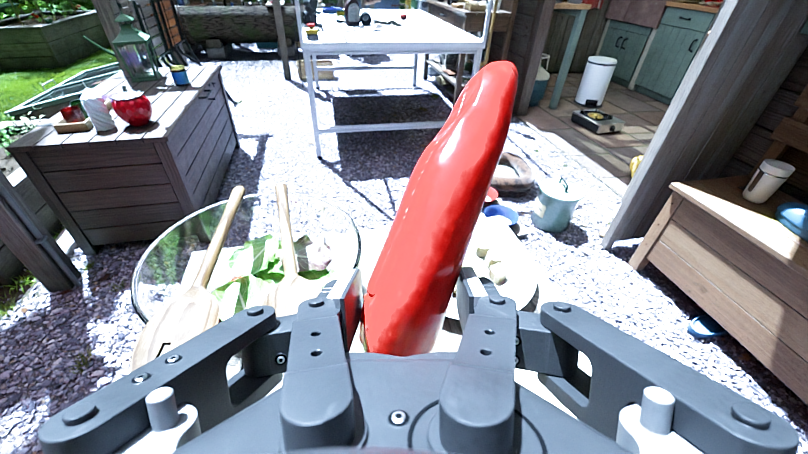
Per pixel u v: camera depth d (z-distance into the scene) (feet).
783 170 3.681
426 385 0.233
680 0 10.727
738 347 4.177
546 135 9.140
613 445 0.178
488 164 0.441
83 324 4.097
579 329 0.294
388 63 14.851
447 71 11.077
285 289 0.998
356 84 12.337
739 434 0.176
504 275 1.459
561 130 9.454
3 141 5.698
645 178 4.667
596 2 12.939
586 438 0.183
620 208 5.096
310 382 0.197
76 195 4.463
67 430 0.196
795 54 3.938
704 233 4.092
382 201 6.463
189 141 5.091
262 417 0.208
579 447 0.178
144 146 4.277
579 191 5.541
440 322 0.450
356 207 6.251
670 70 11.244
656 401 0.206
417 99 11.158
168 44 8.004
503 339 0.252
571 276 5.021
